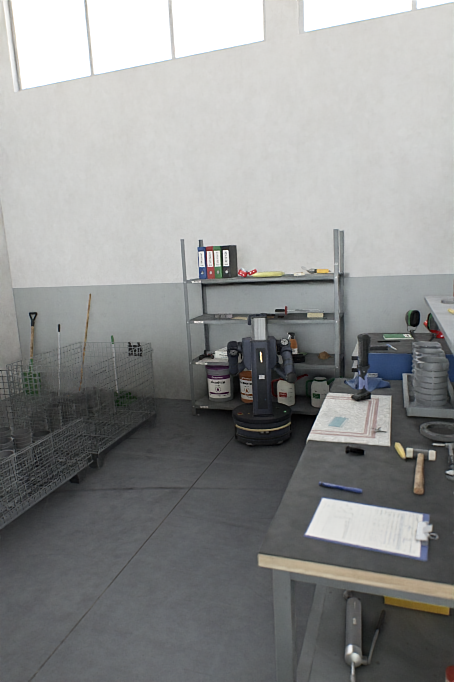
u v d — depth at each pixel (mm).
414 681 1594
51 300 5876
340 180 4531
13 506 2984
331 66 4373
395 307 4583
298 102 4523
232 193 4892
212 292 5166
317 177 4593
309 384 5005
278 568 1265
